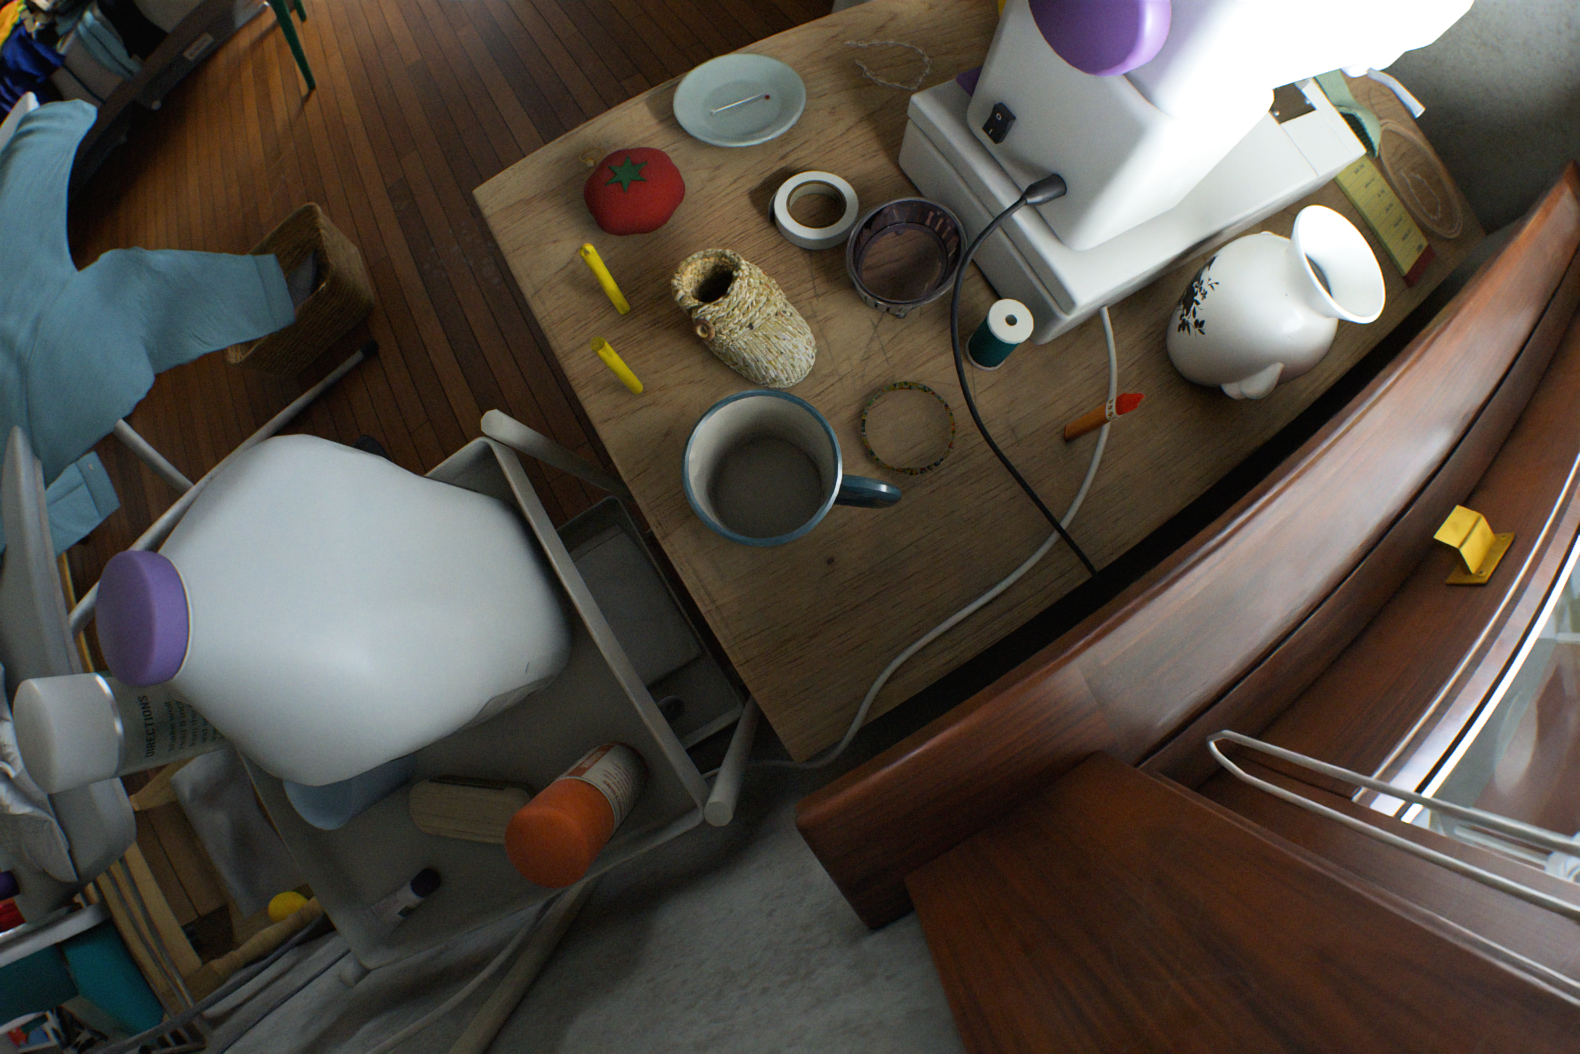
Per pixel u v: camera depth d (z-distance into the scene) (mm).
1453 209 428
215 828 821
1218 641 229
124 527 1179
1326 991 72
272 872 825
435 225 1222
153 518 1179
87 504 638
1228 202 338
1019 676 237
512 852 268
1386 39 181
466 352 1197
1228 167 340
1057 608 514
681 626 711
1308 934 88
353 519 212
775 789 491
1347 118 430
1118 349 417
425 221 1223
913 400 414
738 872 360
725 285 404
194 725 281
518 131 1238
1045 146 284
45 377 298
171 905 680
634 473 412
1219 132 220
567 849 268
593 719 405
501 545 342
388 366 1197
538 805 274
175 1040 428
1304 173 341
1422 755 151
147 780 1126
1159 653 229
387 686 199
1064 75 236
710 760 747
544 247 425
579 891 444
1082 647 230
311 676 177
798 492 404
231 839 810
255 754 179
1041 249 335
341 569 195
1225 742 225
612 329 419
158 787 835
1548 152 369
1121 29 171
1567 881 61
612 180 382
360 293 1146
